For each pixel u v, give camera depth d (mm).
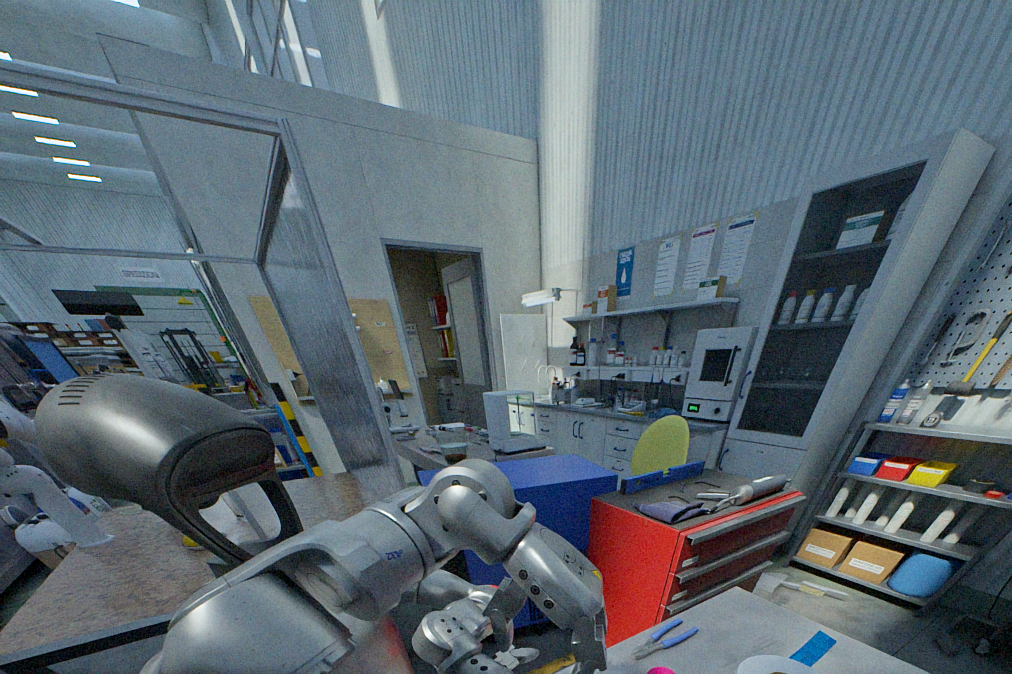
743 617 728
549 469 1630
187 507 245
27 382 5204
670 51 2089
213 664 161
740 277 2287
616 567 1289
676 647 662
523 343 3779
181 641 157
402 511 231
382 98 4335
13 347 5286
